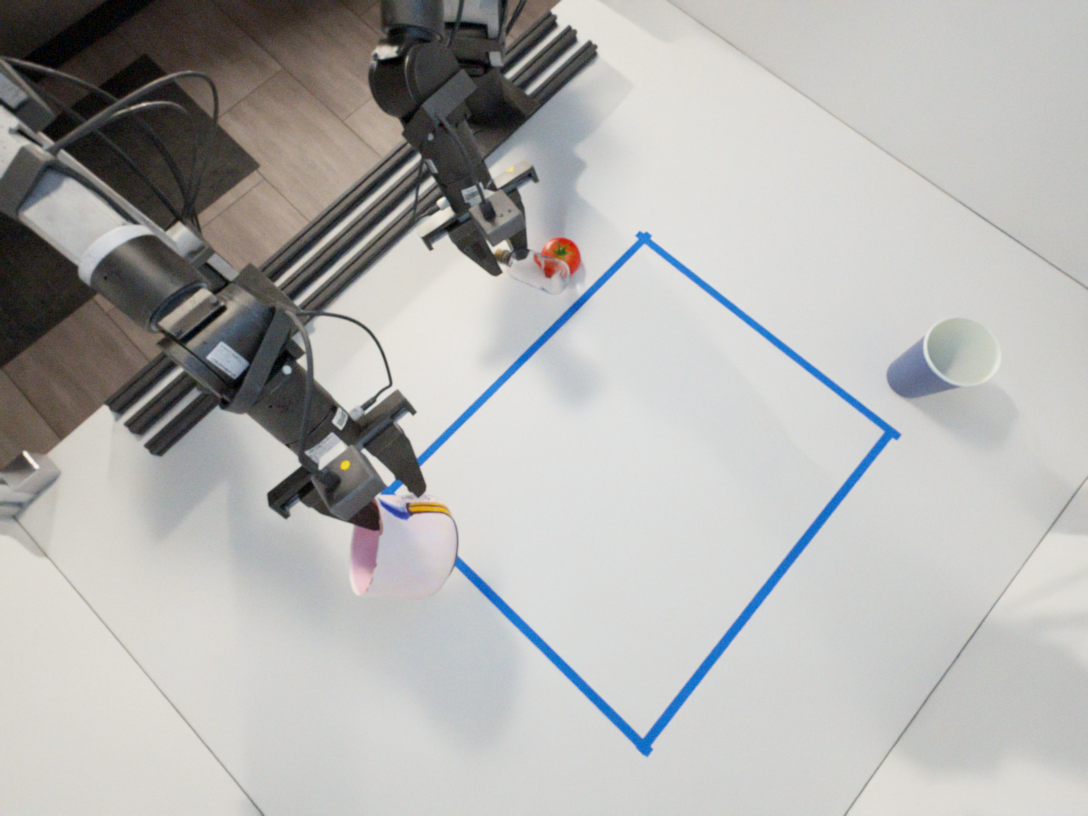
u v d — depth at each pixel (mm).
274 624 740
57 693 611
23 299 1689
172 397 796
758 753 696
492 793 690
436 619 738
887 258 850
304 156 1800
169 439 781
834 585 741
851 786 687
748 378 809
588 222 872
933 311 829
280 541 765
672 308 837
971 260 847
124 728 639
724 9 908
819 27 824
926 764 637
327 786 695
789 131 905
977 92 743
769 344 821
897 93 815
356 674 724
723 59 940
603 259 857
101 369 1641
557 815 684
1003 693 622
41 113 444
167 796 611
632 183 887
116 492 784
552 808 686
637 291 844
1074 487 767
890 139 874
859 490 770
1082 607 621
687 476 778
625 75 935
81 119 529
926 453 780
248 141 1816
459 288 849
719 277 847
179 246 643
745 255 855
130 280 406
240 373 439
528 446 791
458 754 701
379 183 886
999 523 757
